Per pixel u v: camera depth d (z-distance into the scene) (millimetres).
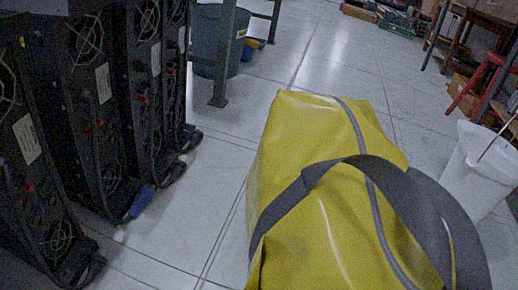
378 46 2281
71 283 465
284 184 439
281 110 533
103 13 432
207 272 582
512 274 642
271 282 403
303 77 1438
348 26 2671
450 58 1988
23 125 337
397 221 408
